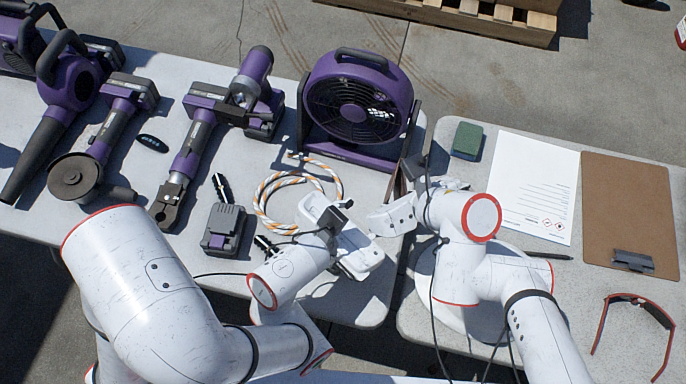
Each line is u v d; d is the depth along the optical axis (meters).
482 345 1.039
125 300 0.535
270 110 1.208
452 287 0.797
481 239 0.789
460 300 0.794
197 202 1.176
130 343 0.524
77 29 2.425
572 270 1.124
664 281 1.117
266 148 1.253
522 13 2.547
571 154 1.272
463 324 1.037
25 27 1.169
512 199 1.205
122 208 0.599
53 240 1.120
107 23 2.449
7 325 1.744
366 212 1.177
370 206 1.185
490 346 1.039
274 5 2.539
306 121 1.202
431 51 2.421
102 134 1.185
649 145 2.200
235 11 2.511
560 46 2.468
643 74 2.400
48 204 1.161
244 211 1.121
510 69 2.384
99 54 1.303
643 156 2.171
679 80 2.391
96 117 1.283
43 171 1.203
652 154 2.178
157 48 2.379
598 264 1.129
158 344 0.523
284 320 0.911
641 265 1.115
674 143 2.210
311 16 2.509
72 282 1.827
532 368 0.635
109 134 1.192
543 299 0.725
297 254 0.881
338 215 0.874
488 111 2.259
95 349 1.717
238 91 1.064
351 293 1.084
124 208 0.600
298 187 1.203
